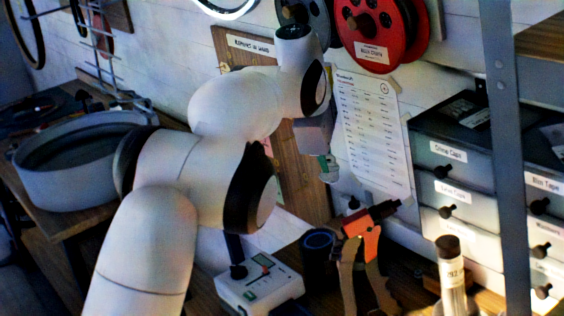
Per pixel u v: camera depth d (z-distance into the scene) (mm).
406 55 1299
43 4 3583
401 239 1547
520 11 1099
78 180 1975
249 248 2351
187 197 807
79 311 2580
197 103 886
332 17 1384
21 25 4231
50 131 2315
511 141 598
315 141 1355
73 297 2676
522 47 575
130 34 2607
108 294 719
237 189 804
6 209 3175
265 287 1348
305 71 1207
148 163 824
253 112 897
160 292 727
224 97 879
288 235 2065
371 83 1478
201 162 822
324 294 1431
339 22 1329
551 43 572
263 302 1314
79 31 2760
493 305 1305
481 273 1356
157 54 2442
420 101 1372
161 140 847
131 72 2744
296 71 1201
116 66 2880
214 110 875
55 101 3049
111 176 2022
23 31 4237
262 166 833
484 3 573
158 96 2577
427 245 1474
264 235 2211
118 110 2365
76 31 3218
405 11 1225
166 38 2325
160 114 2542
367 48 1284
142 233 731
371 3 1241
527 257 627
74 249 1958
